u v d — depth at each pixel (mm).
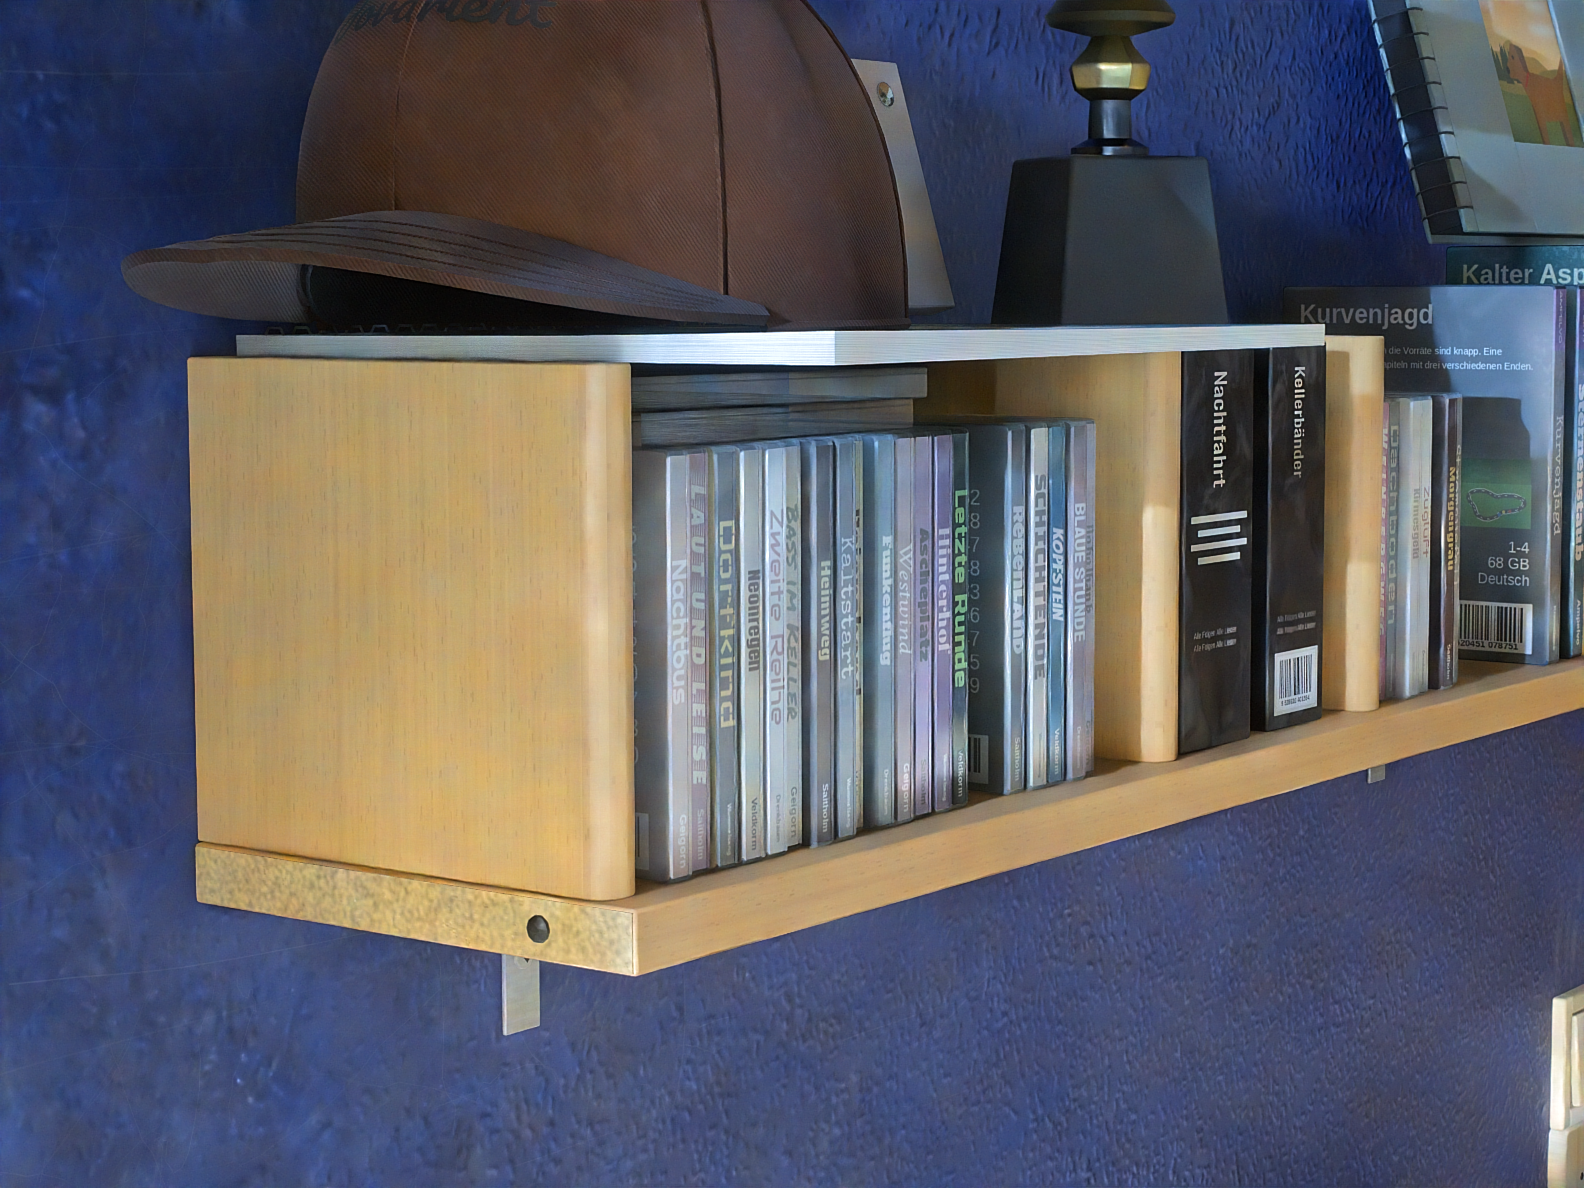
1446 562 1293
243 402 930
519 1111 1087
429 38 863
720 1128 1182
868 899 940
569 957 866
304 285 947
